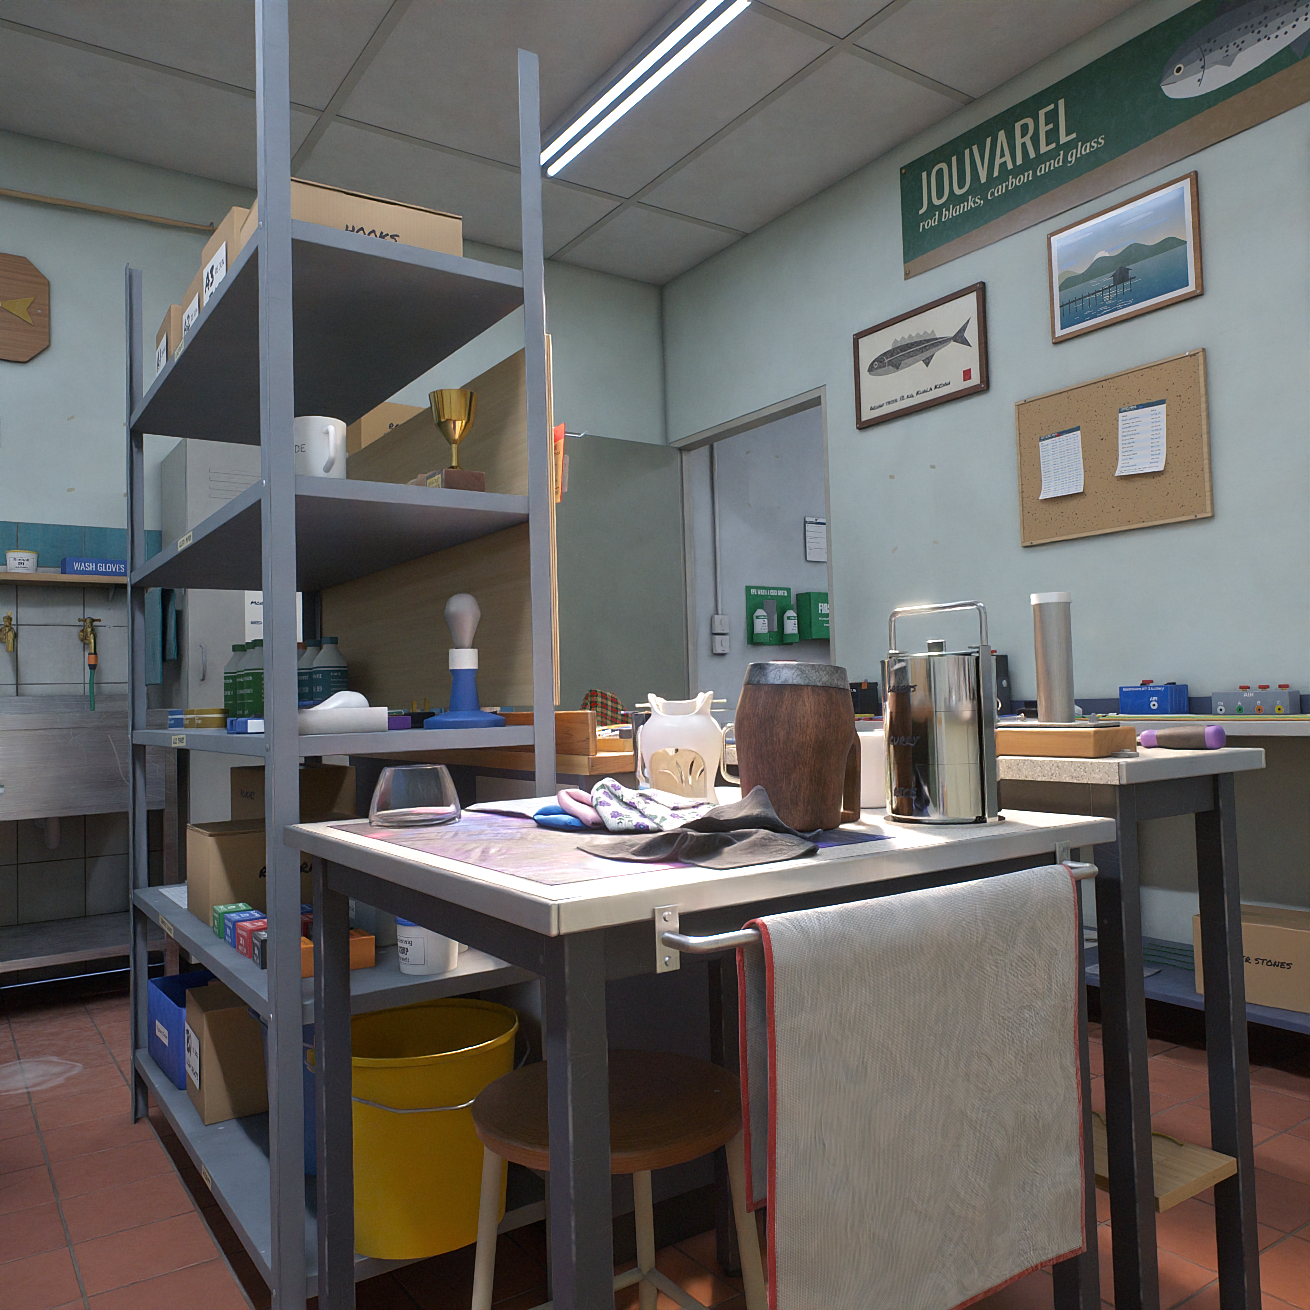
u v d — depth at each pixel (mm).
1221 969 1337
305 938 1587
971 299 3638
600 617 4770
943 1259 897
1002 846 1054
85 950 3133
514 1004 1872
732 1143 1153
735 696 5325
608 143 3861
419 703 2087
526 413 1716
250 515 1569
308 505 1505
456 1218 1442
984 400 3609
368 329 1800
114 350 3812
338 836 1208
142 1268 1708
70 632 3686
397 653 2185
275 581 1404
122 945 3188
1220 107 2945
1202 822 1357
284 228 1435
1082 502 3286
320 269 1549
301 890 2016
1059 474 3353
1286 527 2807
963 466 3682
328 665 2233
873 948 870
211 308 1701
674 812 1169
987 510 3599
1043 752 1304
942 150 3756
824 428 4259
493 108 3613
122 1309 1591
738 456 5418
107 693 3740
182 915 2036
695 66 3407
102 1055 2787
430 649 2042
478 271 1599
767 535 5499
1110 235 3209
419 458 2088
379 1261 1437
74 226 3760
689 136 3829
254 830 1974
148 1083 2176
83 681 3700
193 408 2236
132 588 2395
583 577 4730
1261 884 2858
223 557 1984
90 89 3436
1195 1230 1731
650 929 857
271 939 1388
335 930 1312
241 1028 1942
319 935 1307
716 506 5294
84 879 3670
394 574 2199
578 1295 794
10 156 3660
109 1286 1657
